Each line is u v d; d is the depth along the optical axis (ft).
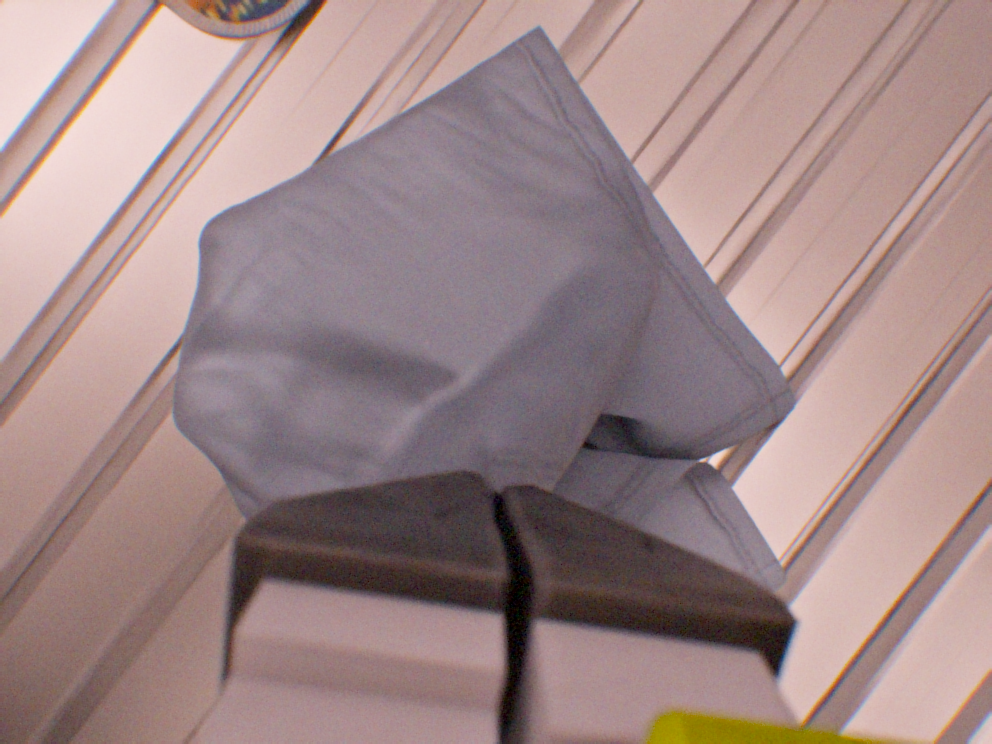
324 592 0.207
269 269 0.568
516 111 0.613
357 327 0.574
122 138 0.618
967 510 0.651
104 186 0.619
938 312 0.642
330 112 0.623
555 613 0.214
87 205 0.619
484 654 0.193
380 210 0.582
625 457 0.592
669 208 0.633
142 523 0.628
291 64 0.621
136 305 0.623
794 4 0.633
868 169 0.636
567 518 0.308
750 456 0.643
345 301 0.571
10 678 0.628
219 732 0.167
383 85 0.633
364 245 0.576
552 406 0.421
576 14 0.626
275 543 0.205
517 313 0.583
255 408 0.573
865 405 0.642
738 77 0.633
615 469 0.587
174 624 0.631
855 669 0.679
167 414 0.629
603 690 0.187
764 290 0.637
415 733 0.178
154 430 0.629
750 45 0.670
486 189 0.592
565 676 0.190
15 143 0.620
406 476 0.534
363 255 0.574
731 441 0.632
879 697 0.650
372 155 0.588
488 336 0.580
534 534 0.262
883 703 0.650
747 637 0.218
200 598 0.631
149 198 0.643
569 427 0.431
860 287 0.679
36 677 0.629
